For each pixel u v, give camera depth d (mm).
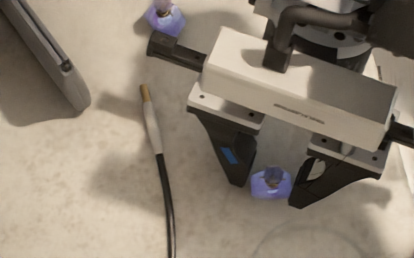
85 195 667
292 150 672
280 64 496
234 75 501
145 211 664
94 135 677
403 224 659
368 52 543
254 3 541
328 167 608
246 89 507
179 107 681
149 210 664
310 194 634
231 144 622
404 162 1127
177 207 664
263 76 501
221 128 614
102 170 671
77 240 660
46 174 671
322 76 504
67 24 697
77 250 658
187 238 659
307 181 627
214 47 506
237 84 506
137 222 662
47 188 669
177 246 658
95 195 667
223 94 517
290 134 675
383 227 658
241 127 592
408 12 429
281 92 499
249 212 662
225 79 506
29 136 678
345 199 663
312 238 657
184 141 675
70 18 698
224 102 593
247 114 590
